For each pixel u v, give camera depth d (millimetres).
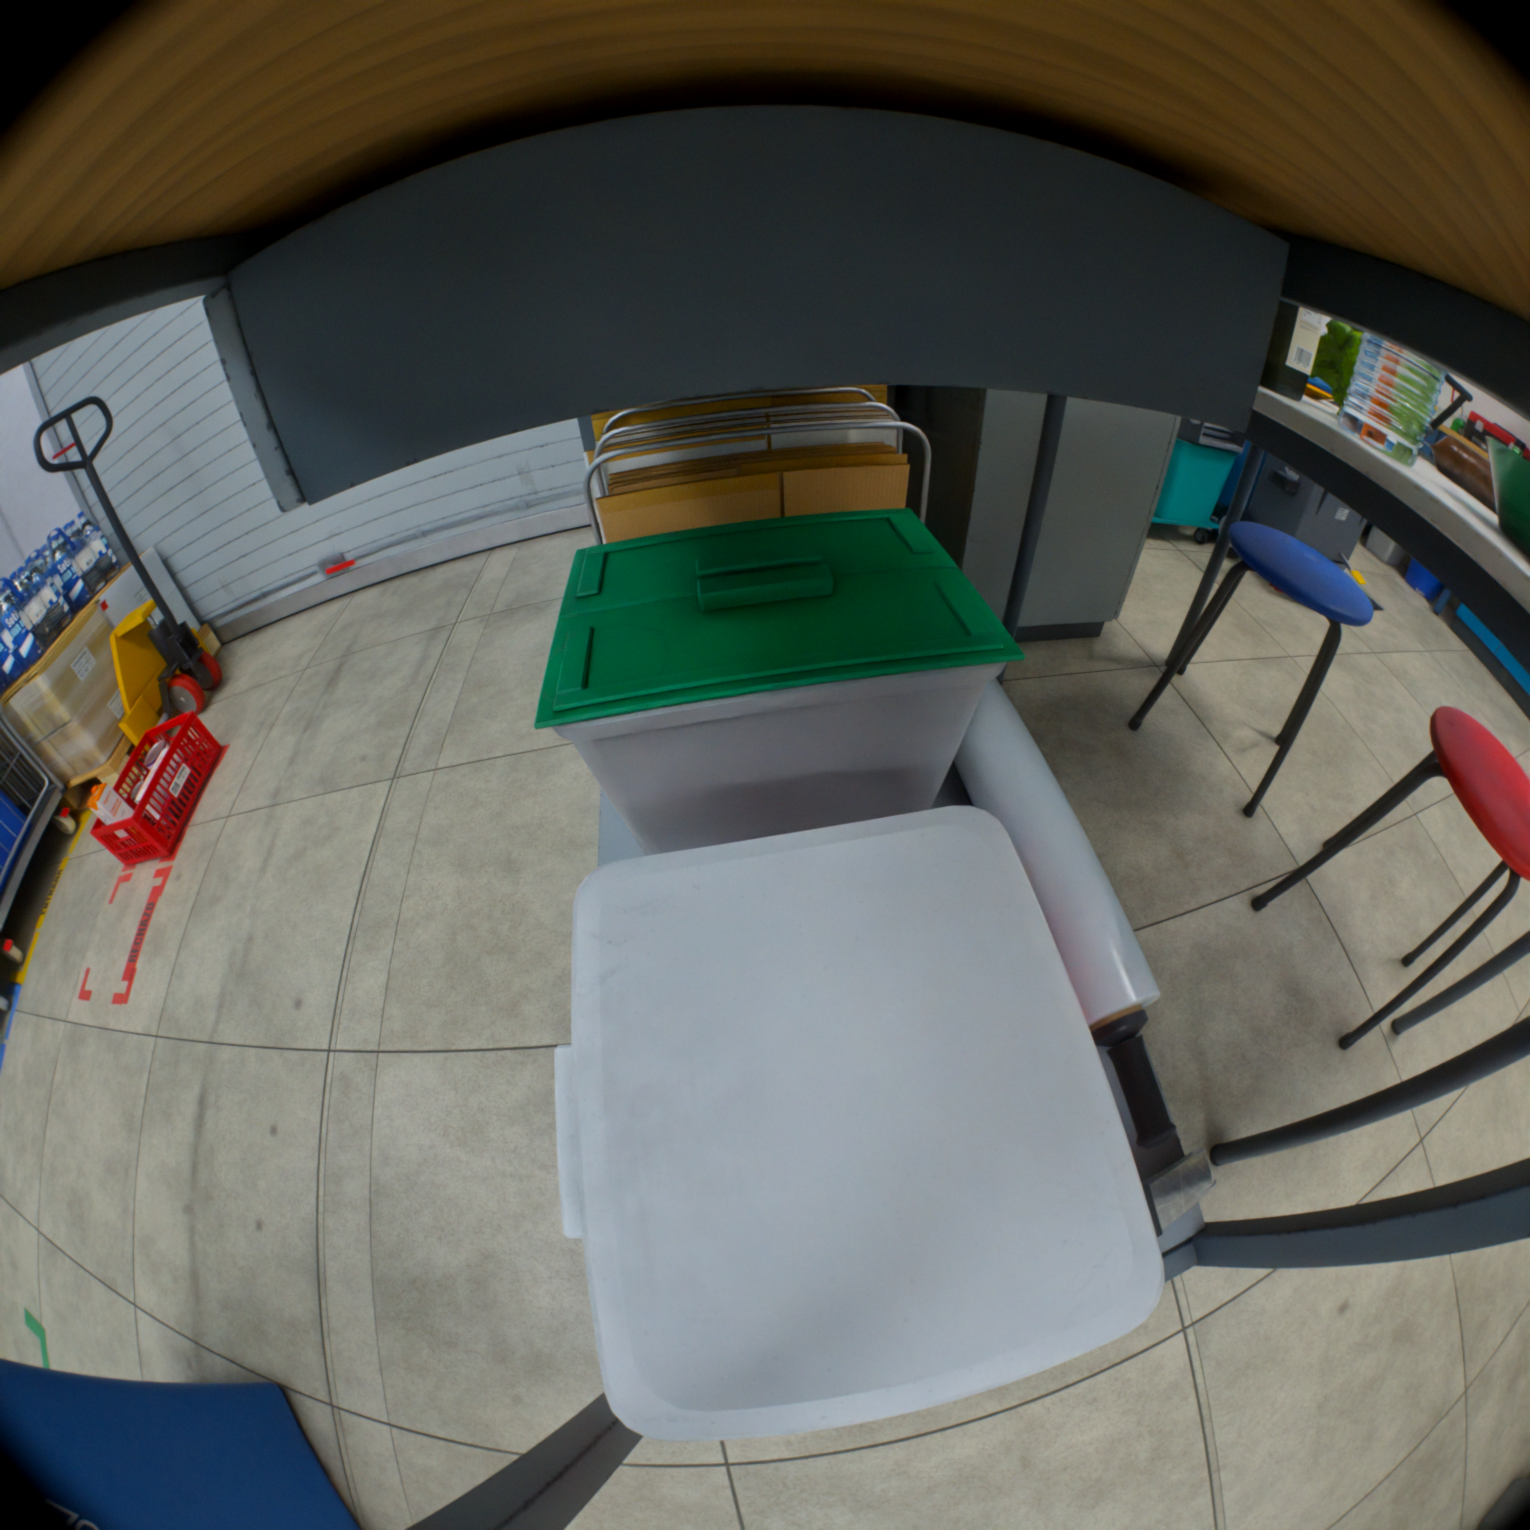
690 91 118
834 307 182
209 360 833
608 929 328
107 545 960
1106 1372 396
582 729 417
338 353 144
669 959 316
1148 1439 311
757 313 180
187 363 793
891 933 321
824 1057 278
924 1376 169
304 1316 400
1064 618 1207
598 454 740
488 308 154
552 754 1079
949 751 544
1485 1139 392
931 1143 246
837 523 593
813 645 448
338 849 945
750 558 510
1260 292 159
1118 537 1044
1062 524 1010
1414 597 1649
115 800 837
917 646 438
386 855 934
